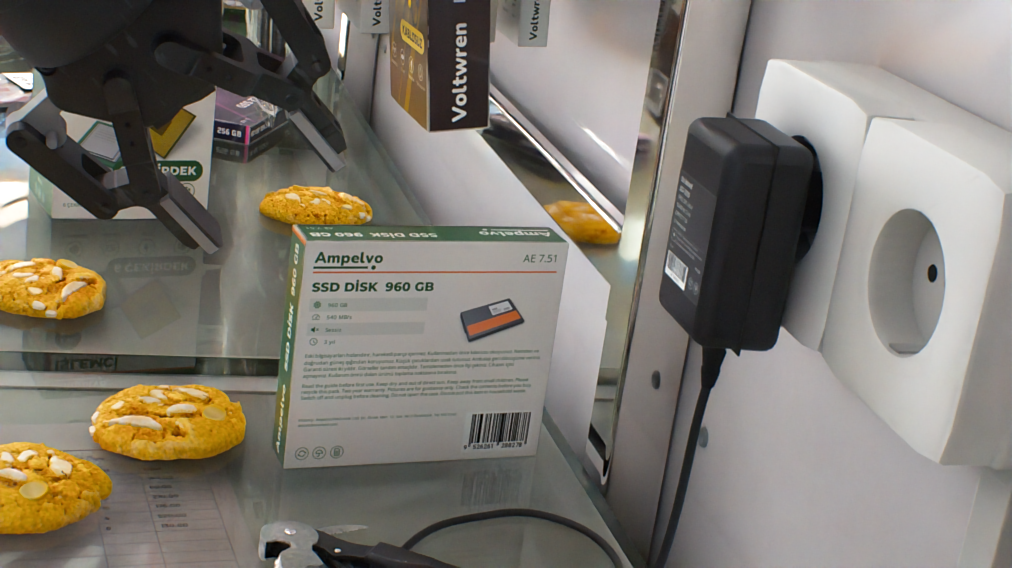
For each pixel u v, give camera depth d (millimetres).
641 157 671
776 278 492
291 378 641
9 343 763
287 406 646
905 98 488
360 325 643
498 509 640
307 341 637
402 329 651
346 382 650
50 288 783
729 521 642
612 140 796
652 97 662
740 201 480
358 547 584
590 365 813
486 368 673
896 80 516
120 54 652
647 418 694
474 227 669
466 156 1075
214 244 716
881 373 447
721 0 636
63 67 649
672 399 694
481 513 635
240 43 683
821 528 566
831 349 476
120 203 697
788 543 590
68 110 662
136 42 651
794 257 494
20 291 772
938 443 417
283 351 652
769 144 481
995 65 474
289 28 662
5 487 585
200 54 654
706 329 493
